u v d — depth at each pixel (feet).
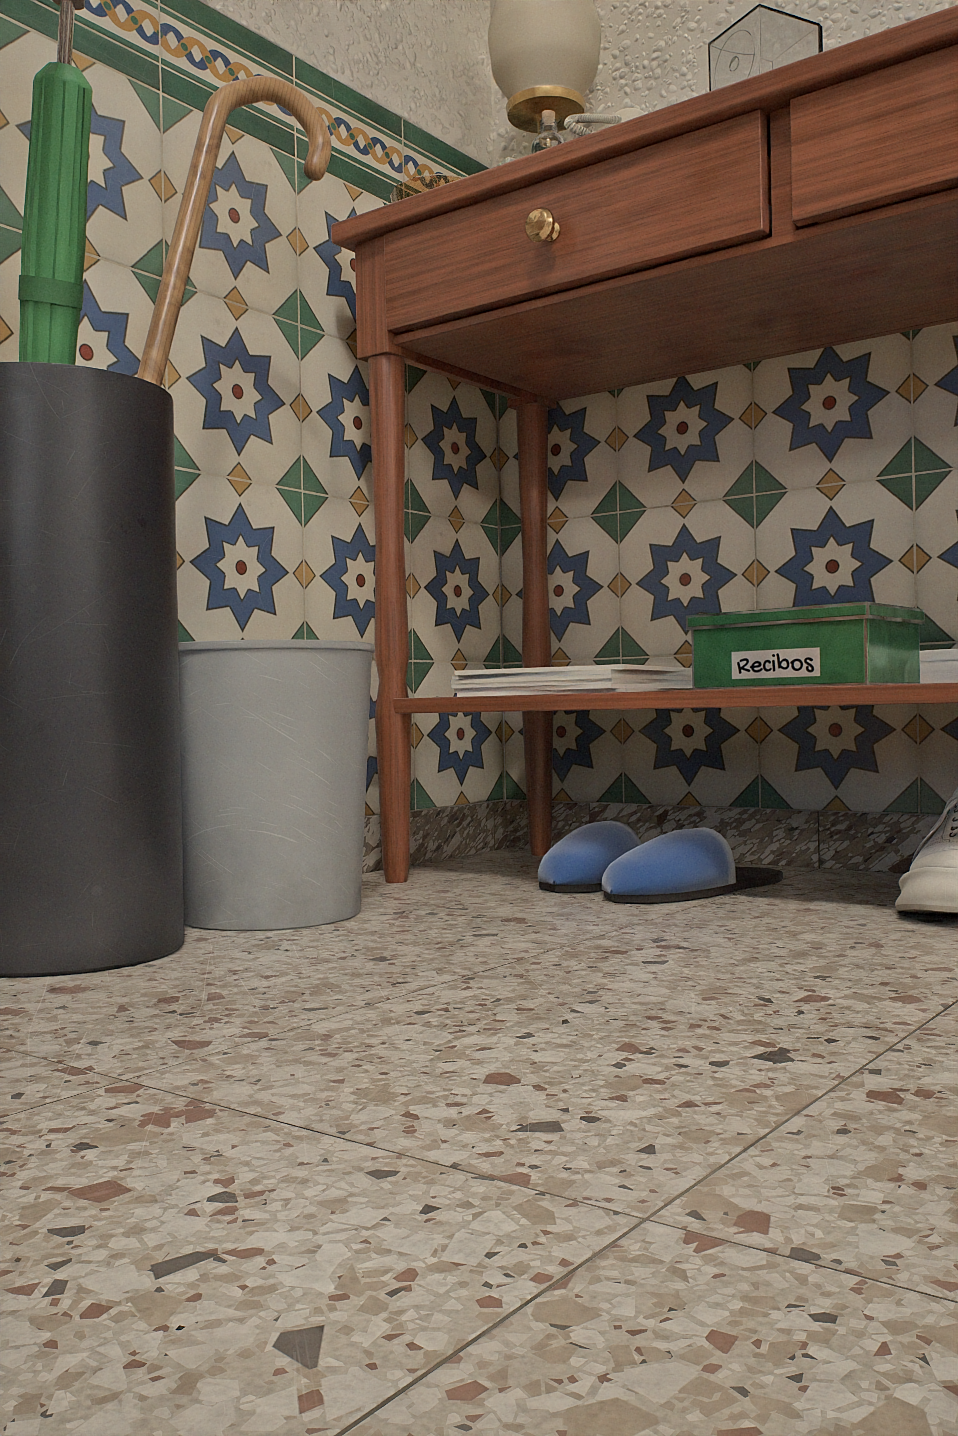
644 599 5.404
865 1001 2.706
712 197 3.801
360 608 5.071
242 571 4.555
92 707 3.164
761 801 5.085
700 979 2.956
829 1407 1.145
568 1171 1.742
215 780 3.715
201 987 2.971
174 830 3.402
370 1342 1.280
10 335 3.802
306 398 4.837
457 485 5.610
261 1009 2.738
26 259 3.090
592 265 4.065
